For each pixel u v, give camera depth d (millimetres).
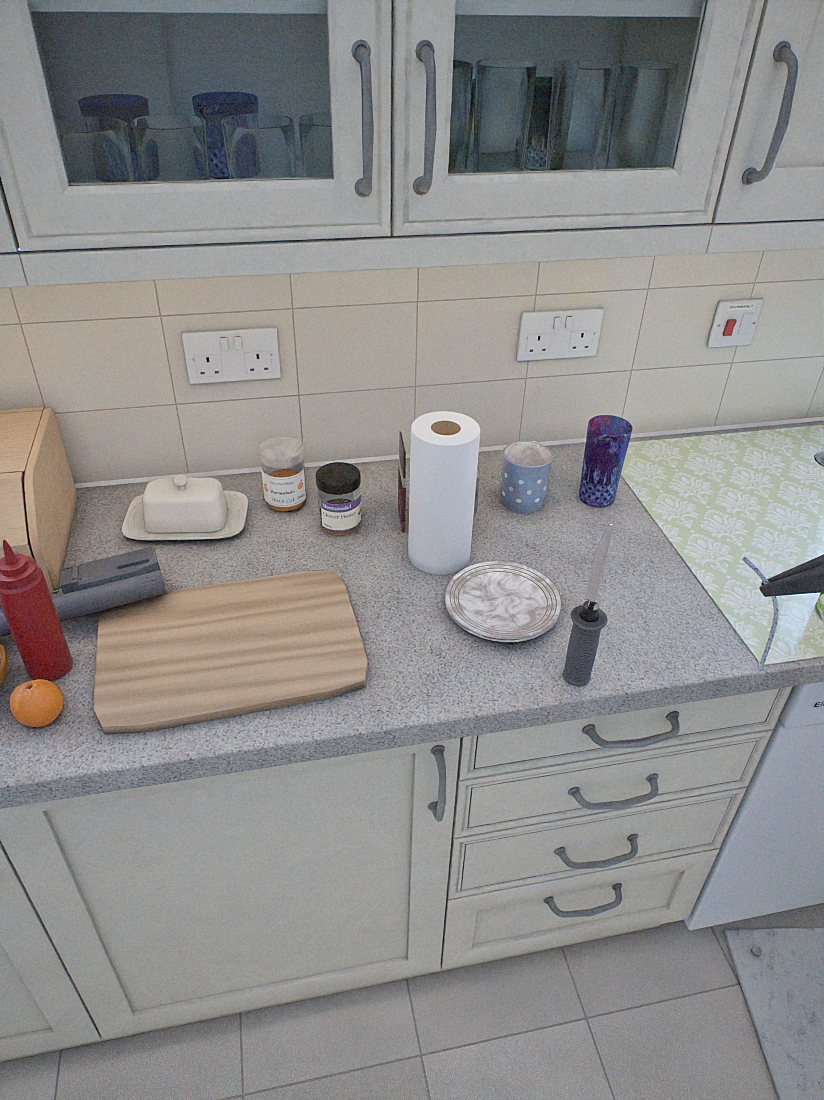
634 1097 1485
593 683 1058
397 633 1122
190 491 1264
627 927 1562
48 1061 1507
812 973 1656
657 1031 1574
